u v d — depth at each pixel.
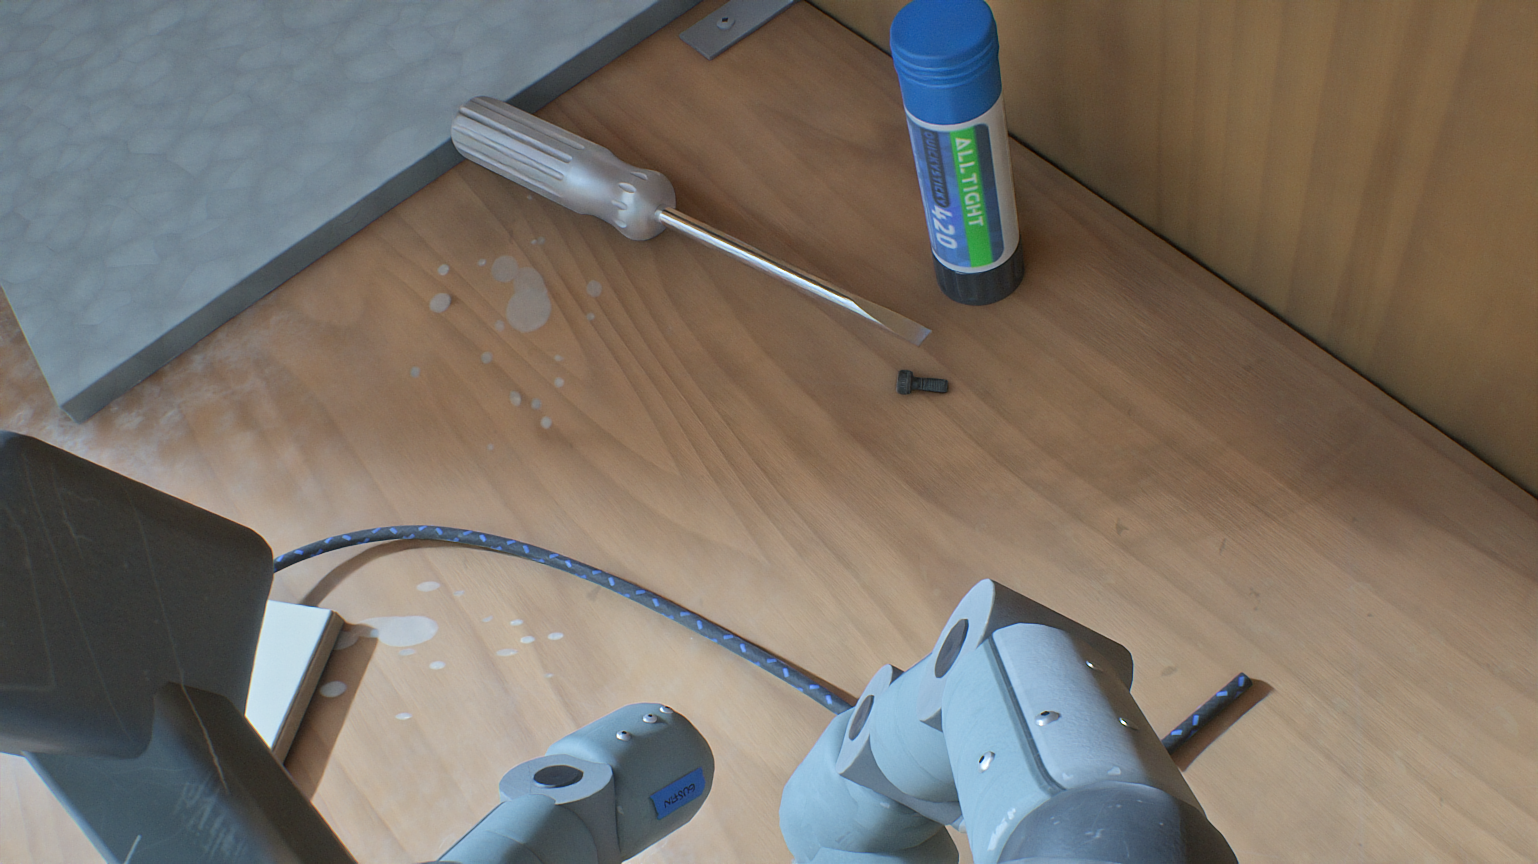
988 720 0.152
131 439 0.444
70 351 0.458
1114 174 0.399
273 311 0.463
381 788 0.352
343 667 0.375
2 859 0.365
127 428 0.447
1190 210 0.378
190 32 0.553
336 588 0.391
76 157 0.522
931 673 0.188
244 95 0.518
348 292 0.459
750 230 0.433
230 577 0.093
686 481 0.385
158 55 0.549
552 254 0.447
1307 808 0.298
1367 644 0.315
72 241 0.492
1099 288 0.390
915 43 0.325
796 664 0.346
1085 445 0.362
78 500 0.082
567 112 0.486
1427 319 0.322
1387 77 0.283
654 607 0.359
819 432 0.384
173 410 0.447
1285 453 0.348
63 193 0.510
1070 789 0.126
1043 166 0.421
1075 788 0.126
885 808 0.217
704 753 0.254
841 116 0.454
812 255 0.422
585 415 0.406
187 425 0.442
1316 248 0.341
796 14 0.489
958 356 0.388
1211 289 0.381
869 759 0.212
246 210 0.478
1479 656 0.307
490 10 0.512
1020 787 0.133
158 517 0.088
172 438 0.440
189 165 0.501
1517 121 0.261
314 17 0.537
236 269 0.461
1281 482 0.343
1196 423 0.359
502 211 0.465
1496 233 0.285
